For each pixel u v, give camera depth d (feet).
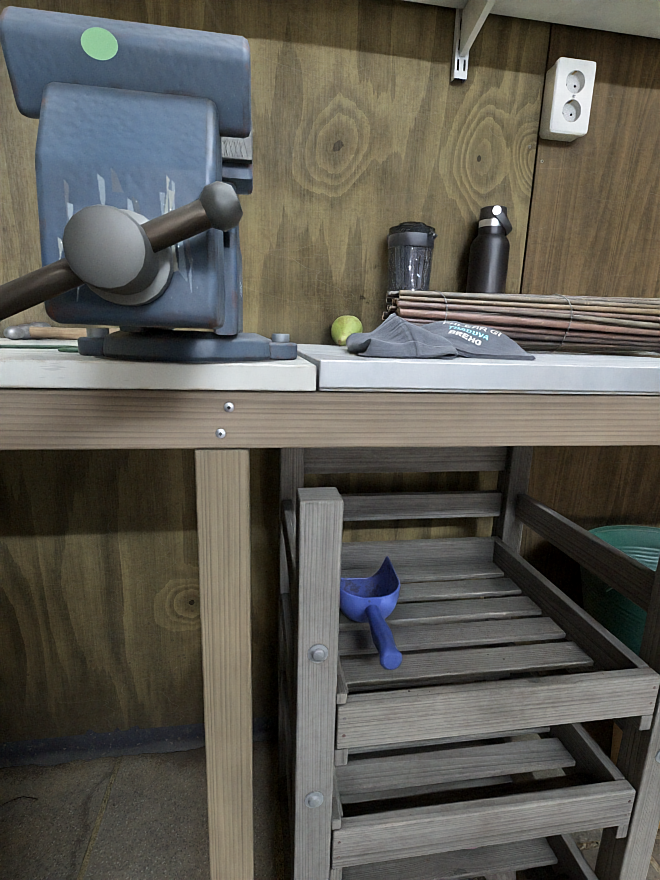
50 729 3.453
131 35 0.724
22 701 3.369
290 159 2.836
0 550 3.101
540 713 1.763
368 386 1.272
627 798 1.943
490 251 2.863
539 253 3.205
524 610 2.485
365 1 2.709
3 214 2.673
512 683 1.753
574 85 2.918
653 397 1.446
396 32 2.769
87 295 0.728
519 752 2.273
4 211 2.670
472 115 2.939
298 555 1.465
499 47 2.874
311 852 1.736
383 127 2.876
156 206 0.726
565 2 2.660
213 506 1.307
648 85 3.062
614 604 2.731
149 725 3.574
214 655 1.414
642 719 1.862
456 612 2.447
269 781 3.367
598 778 2.091
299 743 1.615
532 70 2.933
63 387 1.160
